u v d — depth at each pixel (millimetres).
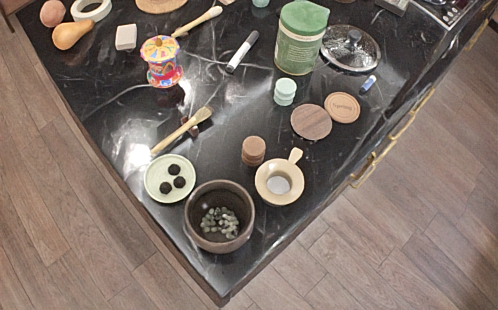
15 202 1419
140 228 1420
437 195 1574
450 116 1821
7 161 1516
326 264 1394
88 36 805
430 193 1577
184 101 720
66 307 1224
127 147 661
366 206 1529
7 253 1298
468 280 1366
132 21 836
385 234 1468
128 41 727
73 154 1564
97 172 1529
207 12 833
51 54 773
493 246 1449
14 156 1533
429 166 1650
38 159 1536
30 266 1286
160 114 701
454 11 959
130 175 633
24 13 856
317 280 1360
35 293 1233
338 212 1509
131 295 1281
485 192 1595
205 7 872
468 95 1918
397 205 1539
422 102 906
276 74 770
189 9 865
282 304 1306
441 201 1559
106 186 1499
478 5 1026
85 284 1282
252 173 651
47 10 760
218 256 572
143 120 692
